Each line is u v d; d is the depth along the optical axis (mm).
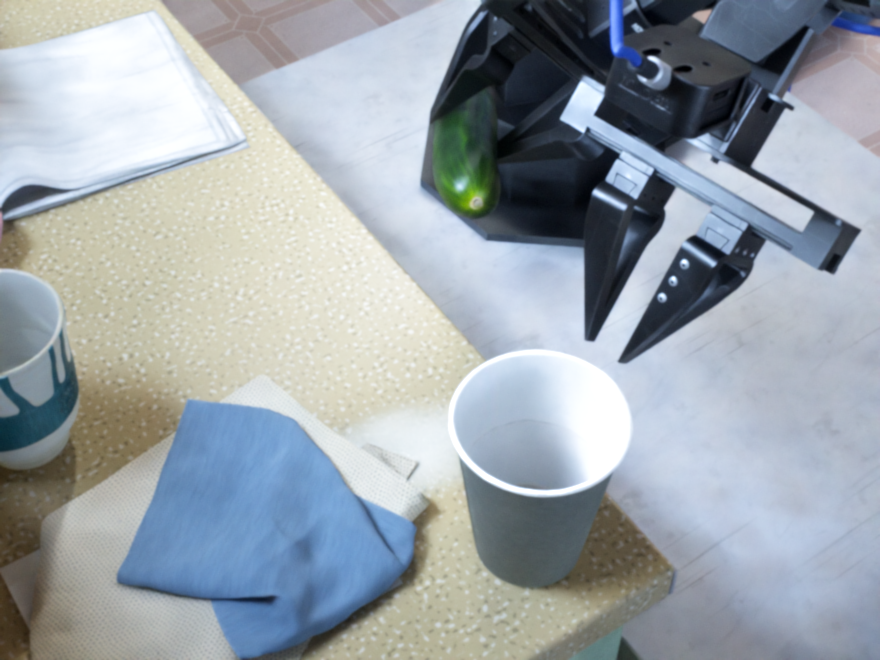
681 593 887
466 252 1092
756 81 609
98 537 744
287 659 699
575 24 744
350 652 704
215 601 709
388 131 1191
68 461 784
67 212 921
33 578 731
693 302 645
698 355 1022
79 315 859
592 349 1025
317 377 826
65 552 732
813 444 967
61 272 883
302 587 704
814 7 611
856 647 861
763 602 882
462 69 766
